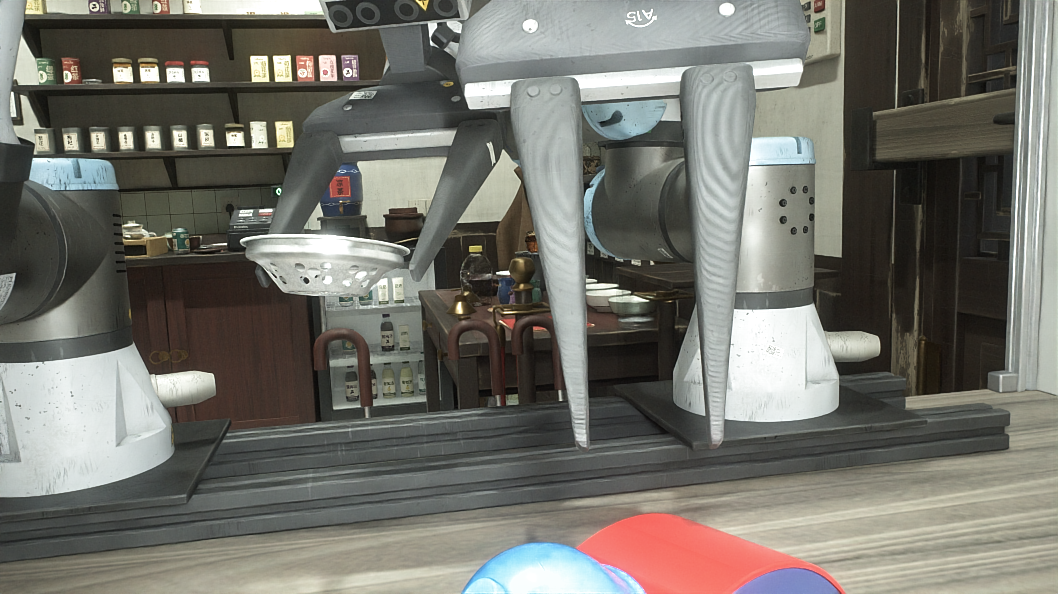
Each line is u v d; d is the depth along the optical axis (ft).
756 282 2.000
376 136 1.678
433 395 10.119
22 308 1.561
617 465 1.864
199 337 11.634
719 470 1.916
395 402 12.757
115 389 1.766
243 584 1.503
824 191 4.970
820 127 4.967
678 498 1.835
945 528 1.622
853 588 1.398
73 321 1.714
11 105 12.429
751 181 1.970
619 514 1.758
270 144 13.275
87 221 1.710
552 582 0.593
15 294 1.501
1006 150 3.189
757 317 2.006
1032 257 2.578
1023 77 2.522
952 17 3.782
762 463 1.936
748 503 1.790
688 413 2.080
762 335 1.997
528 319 4.943
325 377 12.123
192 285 11.528
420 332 13.863
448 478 1.790
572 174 0.936
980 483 1.852
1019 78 2.531
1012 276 2.610
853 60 4.582
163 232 13.096
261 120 13.202
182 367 11.616
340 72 13.346
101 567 1.599
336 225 13.638
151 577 1.547
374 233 13.775
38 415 1.675
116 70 12.264
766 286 1.998
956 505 1.733
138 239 11.555
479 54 0.994
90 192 1.729
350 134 1.703
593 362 6.639
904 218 4.187
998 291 3.620
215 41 12.922
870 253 4.545
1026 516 1.663
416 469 1.795
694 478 1.906
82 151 12.361
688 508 1.775
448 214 1.420
